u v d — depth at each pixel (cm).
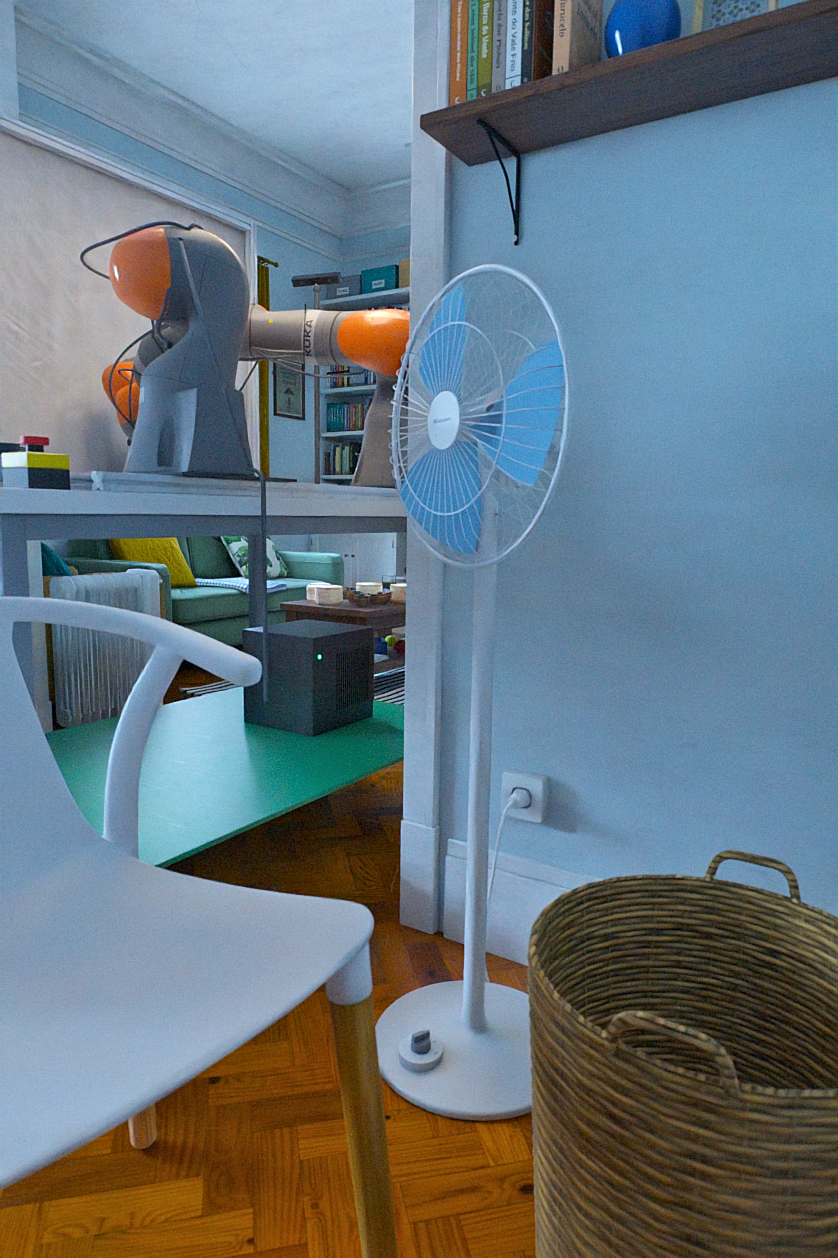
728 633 127.0
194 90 433.5
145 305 140.0
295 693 224.5
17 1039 61.7
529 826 150.3
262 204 531.7
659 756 135.3
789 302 117.1
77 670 275.9
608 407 133.3
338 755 206.3
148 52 397.8
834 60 106.6
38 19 368.3
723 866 131.6
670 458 128.8
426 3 140.9
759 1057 95.0
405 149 500.6
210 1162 105.0
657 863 137.6
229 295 141.4
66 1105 53.5
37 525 112.7
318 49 393.3
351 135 483.0
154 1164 104.5
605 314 131.8
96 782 183.1
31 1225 95.2
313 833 213.3
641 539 132.8
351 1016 73.2
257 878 186.6
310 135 483.8
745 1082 96.2
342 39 384.7
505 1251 92.9
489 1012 132.0
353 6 359.3
